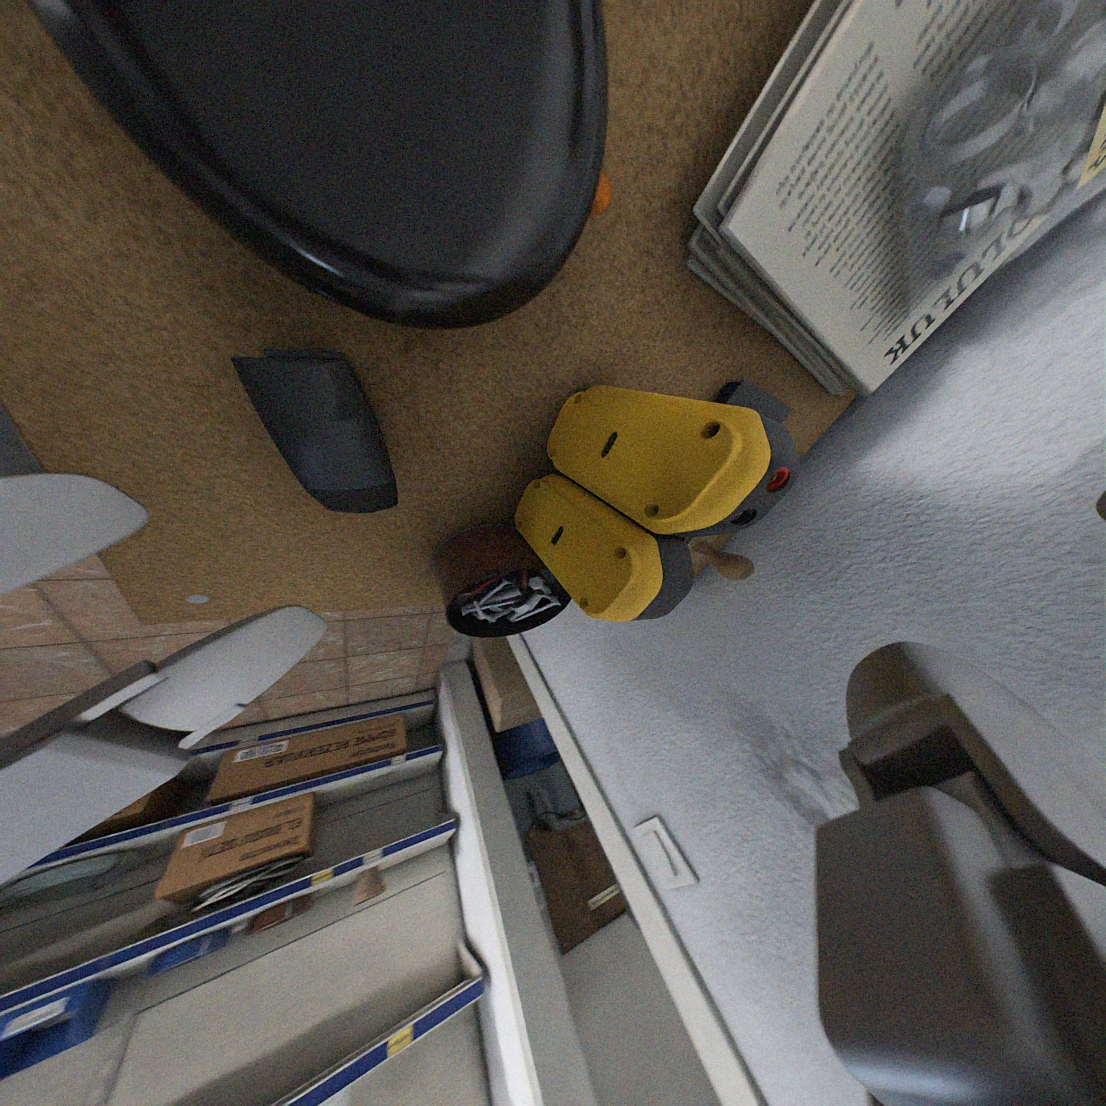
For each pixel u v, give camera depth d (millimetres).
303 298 127
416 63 70
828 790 313
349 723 1694
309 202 77
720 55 123
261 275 120
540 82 77
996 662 232
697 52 120
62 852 1093
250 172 72
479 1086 1061
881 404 287
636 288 167
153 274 111
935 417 259
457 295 100
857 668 73
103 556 164
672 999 1353
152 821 1309
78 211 98
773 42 125
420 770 1754
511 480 220
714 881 412
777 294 166
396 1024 1126
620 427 144
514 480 221
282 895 1125
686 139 135
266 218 78
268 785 1397
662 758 488
